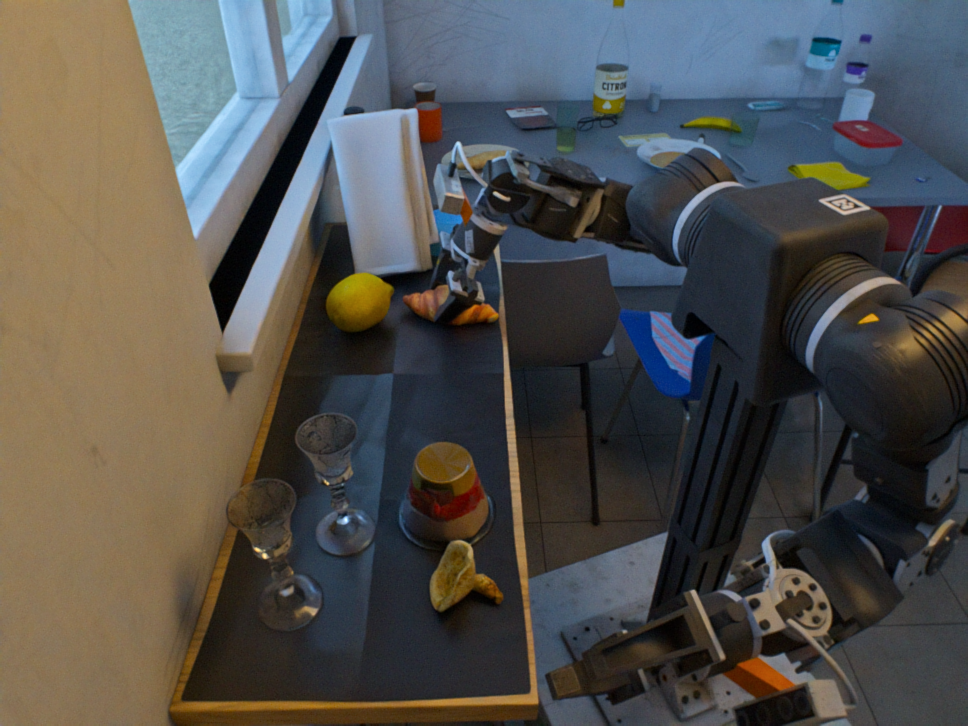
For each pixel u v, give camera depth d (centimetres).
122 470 51.0
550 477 205.0
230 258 84.7
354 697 57.9
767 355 62.3
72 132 45.3
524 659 60.5
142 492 54.1
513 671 59.6
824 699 48.8
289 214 93.7
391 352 94.4
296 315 101.9
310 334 98.0
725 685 106.4
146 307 55.3
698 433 80.5
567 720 103.6
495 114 228.2
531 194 93.3
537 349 160.8
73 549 44.5
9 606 38.2
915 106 242.8
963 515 192.3
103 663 47.8
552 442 216.2
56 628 42.5
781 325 61.1
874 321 53.6
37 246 41.4
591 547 185.6
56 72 43.6
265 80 110.6
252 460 79.4
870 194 179.4
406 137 104.4
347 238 119.7
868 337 52.4
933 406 50.2
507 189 88.2
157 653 56.0
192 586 63.3
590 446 181.7
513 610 64.2
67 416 44.2
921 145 251.4
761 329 61.7
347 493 75.3
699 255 67.7
